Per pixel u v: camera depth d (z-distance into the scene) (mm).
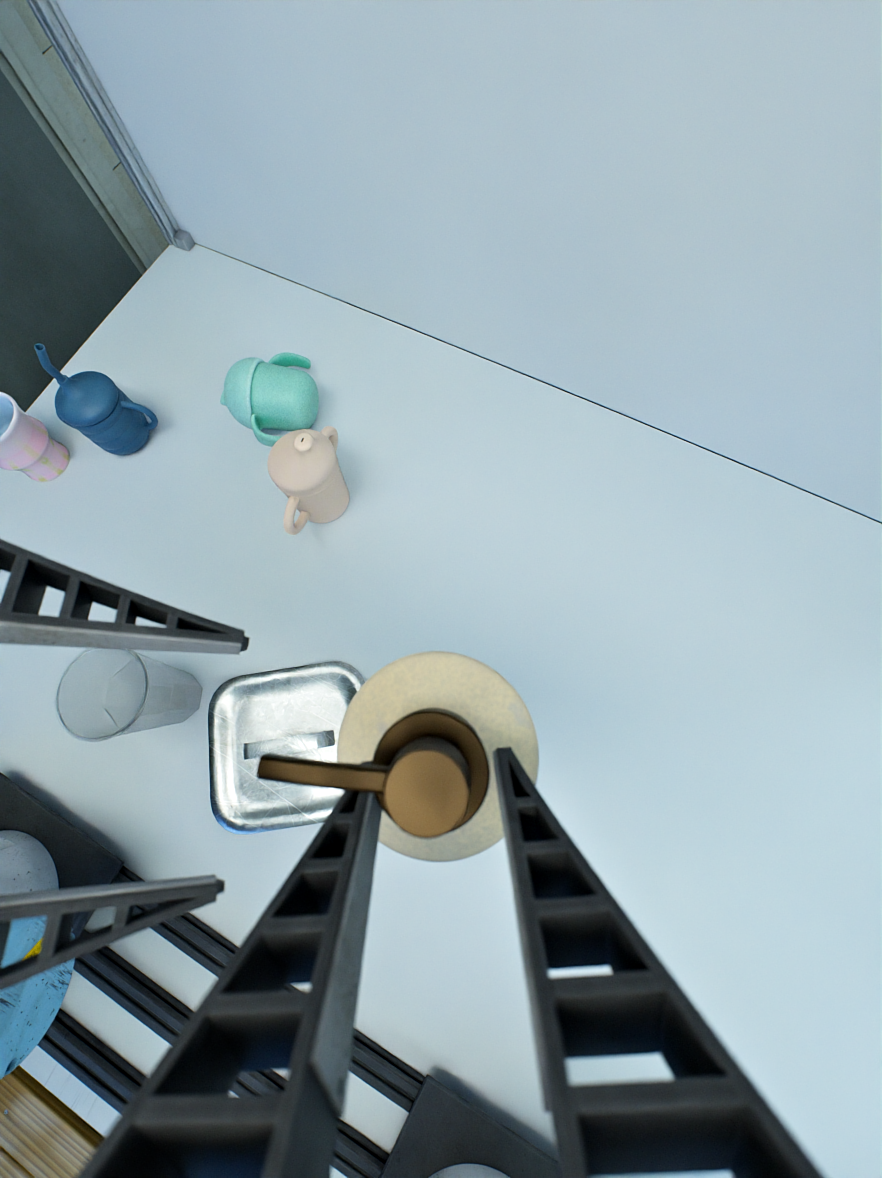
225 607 527
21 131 1239
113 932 101
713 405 495
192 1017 71
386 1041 412
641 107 313
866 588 500
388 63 362
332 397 596
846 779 451
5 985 90
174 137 526
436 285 536
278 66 403
